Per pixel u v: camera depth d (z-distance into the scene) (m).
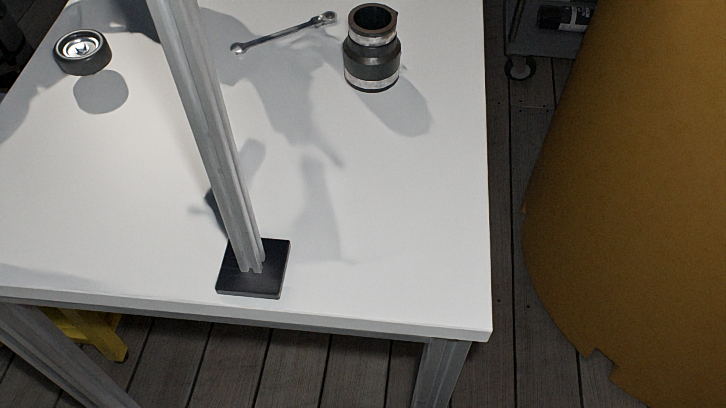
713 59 0.753
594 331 1.251
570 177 1.166
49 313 1.238
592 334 1.263
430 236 0.575
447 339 0.588
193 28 0.320
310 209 0.594
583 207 1.132
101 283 0.544
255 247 0.505
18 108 0.677
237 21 0.775
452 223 0.585
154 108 0.679
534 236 1.400
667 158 0.882
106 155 0.636
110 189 0.608
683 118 0.829
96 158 0.633
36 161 0.630
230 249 0.552
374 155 0.637
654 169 0.915
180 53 0.335
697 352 1.054
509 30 1.802
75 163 0.629
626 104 0.937
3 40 1.744
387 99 0.689
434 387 0.708
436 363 0.620
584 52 1.115
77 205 0.596
